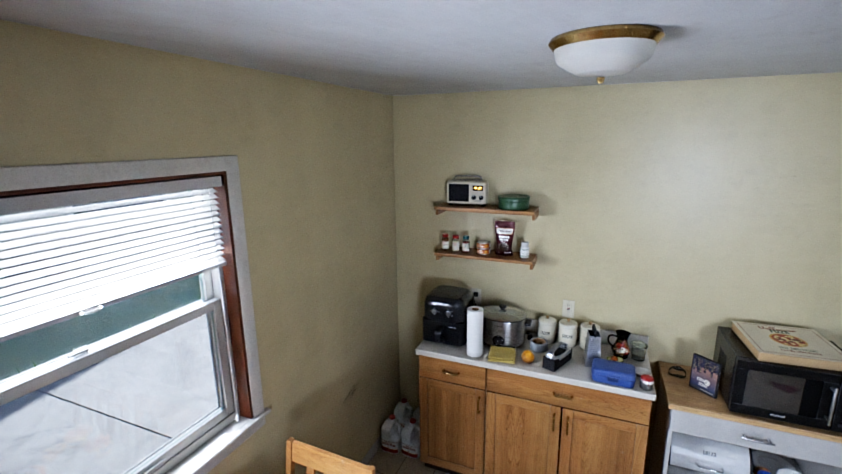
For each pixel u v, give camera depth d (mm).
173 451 1571
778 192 2148
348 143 2377
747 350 2056
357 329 2625
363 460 2816
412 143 2843
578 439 2323
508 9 947
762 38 1262
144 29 1089
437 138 2770
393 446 2948
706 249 2321
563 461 2377
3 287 1045
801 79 2025
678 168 2291
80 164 1150
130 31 1108
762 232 2209
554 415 2321
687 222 2328
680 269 2389
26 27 1032
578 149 2461
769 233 2198
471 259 2856
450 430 2631
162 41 1222
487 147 2658
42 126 1076
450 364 2524
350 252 2482
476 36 1197
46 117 1082
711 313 2376
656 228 2392
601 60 1148
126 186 1280
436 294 2607
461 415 2578
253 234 1766
